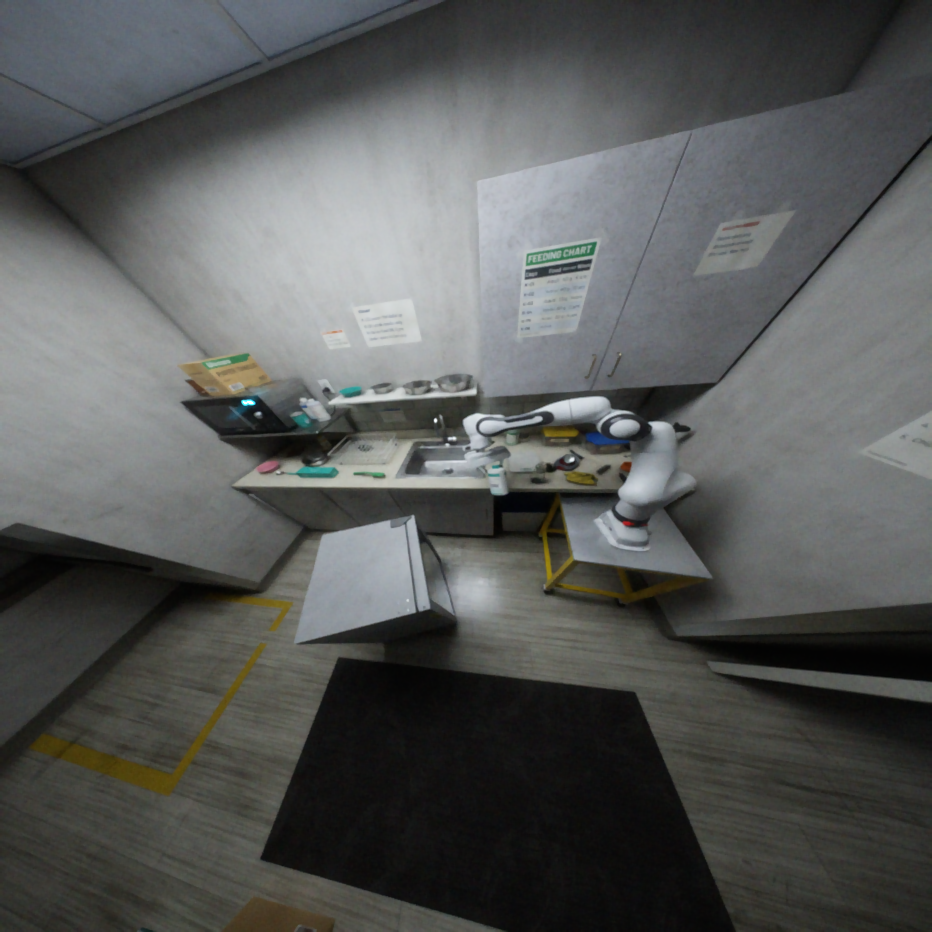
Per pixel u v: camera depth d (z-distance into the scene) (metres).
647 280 0.646
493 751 0.911
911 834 0.695
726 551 0.846
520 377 0.921
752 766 0.821
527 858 0.729
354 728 1.006
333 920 0.685
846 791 0.763
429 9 0.523
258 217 0.829
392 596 0.781
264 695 1.137
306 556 1.810
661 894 0.665
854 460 0.545
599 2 0.499
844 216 0.523
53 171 0.791
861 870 0.662
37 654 1.120
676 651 1.098
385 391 1.254
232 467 1.430
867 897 0.634
